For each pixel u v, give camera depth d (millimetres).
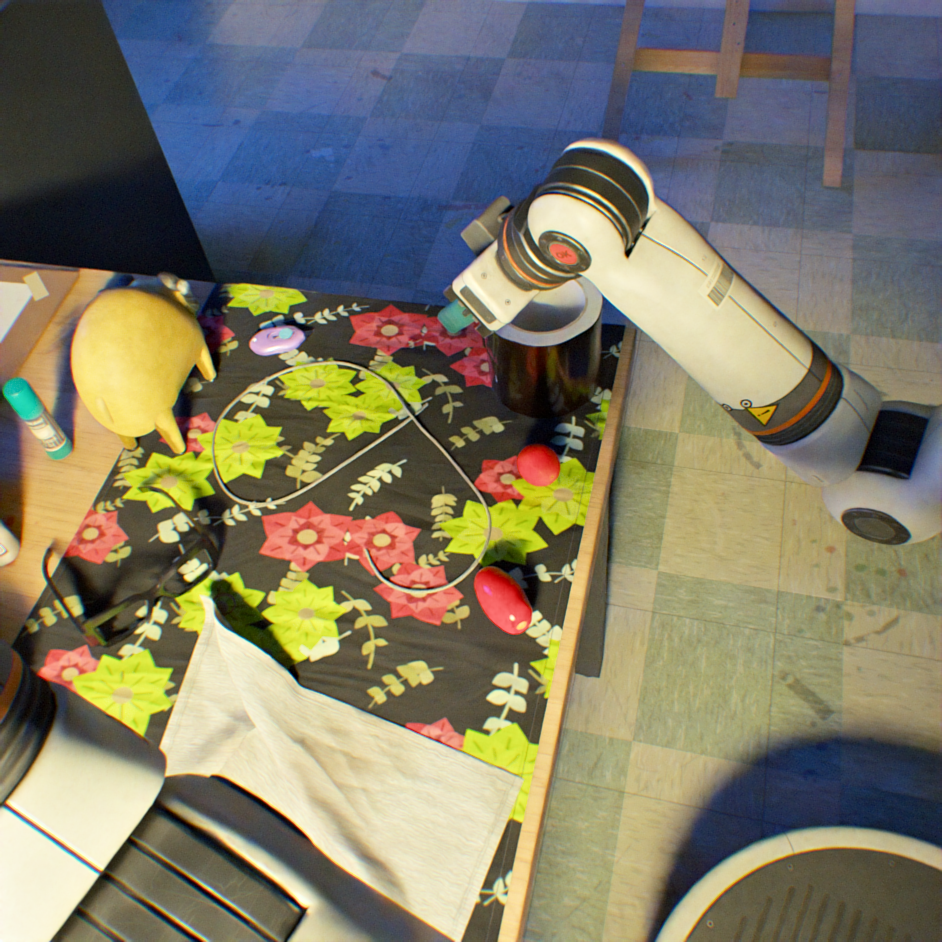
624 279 601
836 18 1953
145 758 328
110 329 809
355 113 2534
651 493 1734
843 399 659
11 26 1347
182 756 735
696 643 1553
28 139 1410
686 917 1077
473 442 897
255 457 911
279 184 2381
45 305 1060
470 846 680
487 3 2806
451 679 758
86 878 309
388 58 2678
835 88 2039
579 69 2560
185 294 890
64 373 1002
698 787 1418
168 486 899
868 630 1540
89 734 313
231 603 818
